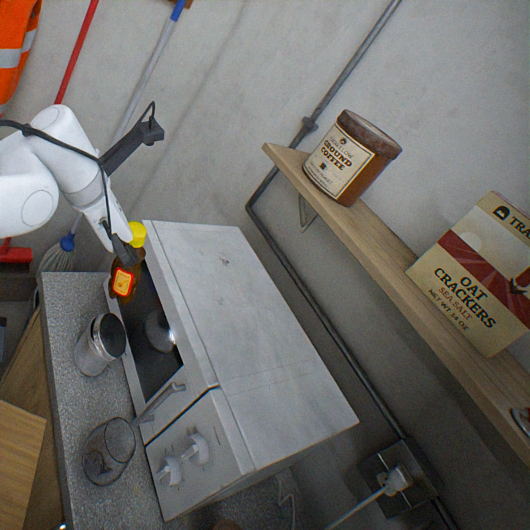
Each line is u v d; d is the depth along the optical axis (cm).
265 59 110.4
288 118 99.1
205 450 53.9
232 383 59.2
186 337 64.0
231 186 113.7
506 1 59.9
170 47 123.2
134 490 62.6
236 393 58.0
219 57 130.1
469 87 63.2
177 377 63.9
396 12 77.6
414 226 67.4
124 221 54.4
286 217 94.0
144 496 62.4
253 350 66.7
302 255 87.8
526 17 57.0
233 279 80.7
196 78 134.0
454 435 54.9
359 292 74.2
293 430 56.4
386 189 73.4
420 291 54.9
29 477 60.3
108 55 118.1
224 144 119.9
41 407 85.5
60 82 118.6
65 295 89.8
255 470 49.7
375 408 66.6
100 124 132.9
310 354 71.7
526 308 43.9
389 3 77.6
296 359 69.1
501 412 38.7
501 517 47.0
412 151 70.2
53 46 111.0
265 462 50.5
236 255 88.4
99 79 122.2
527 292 44.1
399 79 74.9
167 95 134.5
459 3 66.7
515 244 46.1
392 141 68.1
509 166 56.1
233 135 117.0
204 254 83.6
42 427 67.3
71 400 70.9
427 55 70.6
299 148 94.3
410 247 67.4
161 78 129.3
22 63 96.7
